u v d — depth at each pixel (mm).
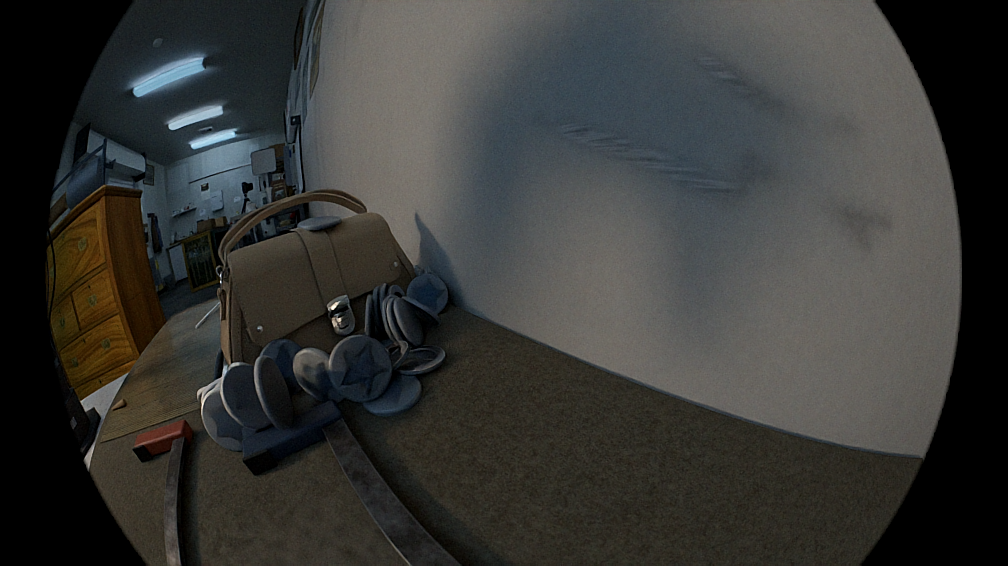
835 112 60
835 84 51
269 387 142
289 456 146
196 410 157
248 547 61
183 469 85
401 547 91
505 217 294
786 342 122
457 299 414
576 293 252
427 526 113
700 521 88
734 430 139
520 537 107
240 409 134
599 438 168
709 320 166
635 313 212
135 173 1606
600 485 132
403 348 260
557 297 271
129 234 475
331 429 167
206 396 123
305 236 261
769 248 124
